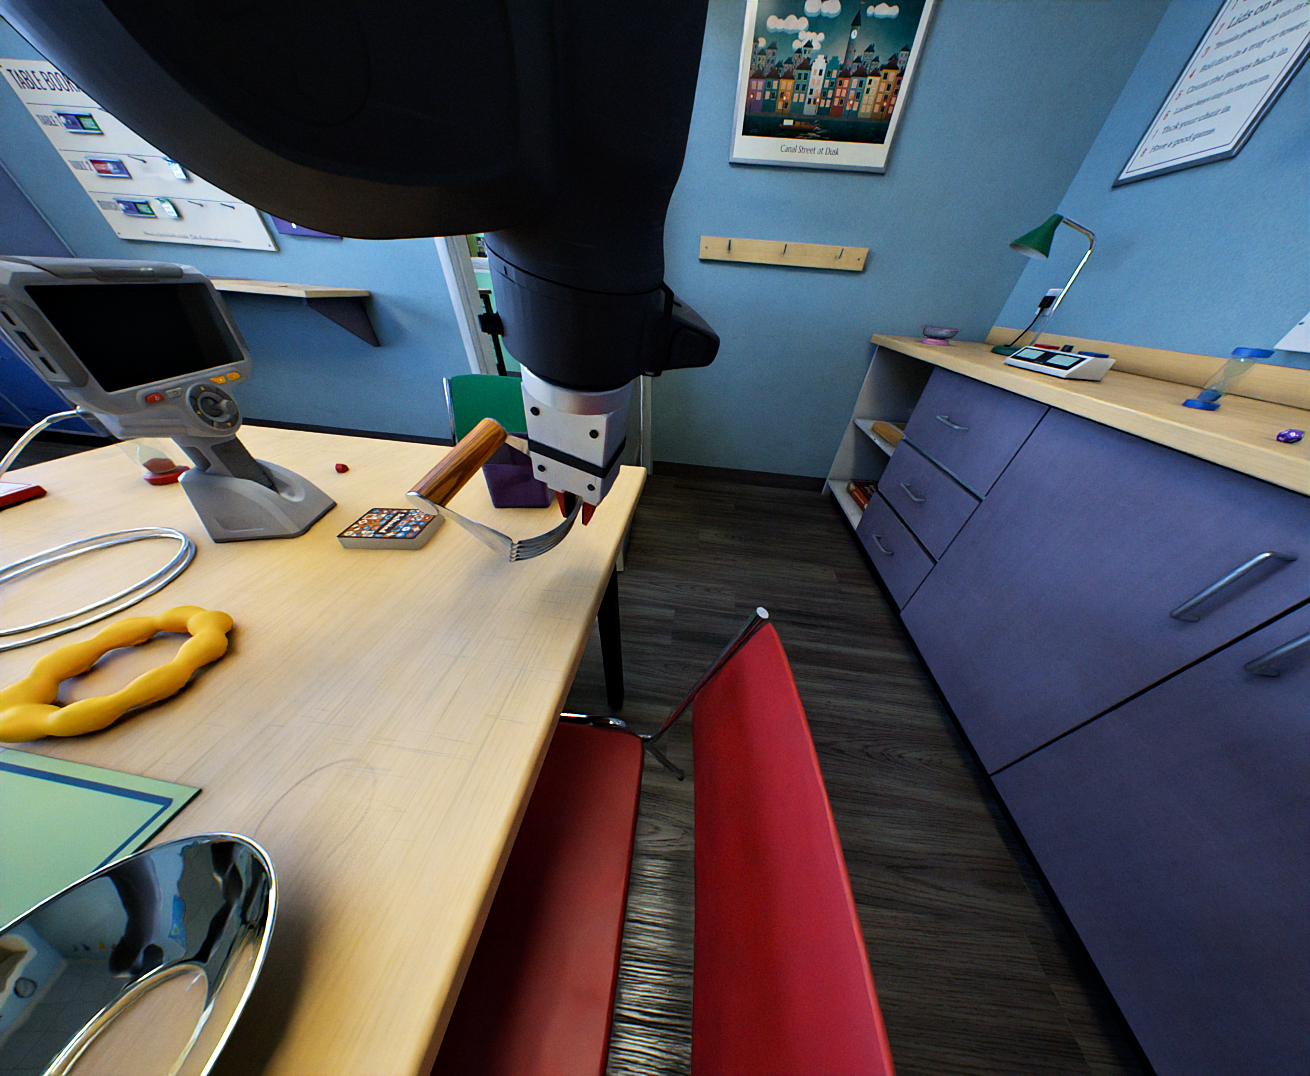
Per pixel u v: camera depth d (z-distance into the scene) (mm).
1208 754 488
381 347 1887
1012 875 746
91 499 432
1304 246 748
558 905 373
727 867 260
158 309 299
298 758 225
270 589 336
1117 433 636
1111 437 645
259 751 227
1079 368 813
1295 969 406
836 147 1266
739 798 272
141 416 310
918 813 825
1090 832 611
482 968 336
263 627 302
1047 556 736
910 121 1221
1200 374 868
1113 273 1103
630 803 450
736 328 1660
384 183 88
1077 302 1203
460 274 1668
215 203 1554
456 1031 307
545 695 270
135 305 284
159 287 300
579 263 138
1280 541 448
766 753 257
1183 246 944
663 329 178
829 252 1441
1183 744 513
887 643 1229
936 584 1049
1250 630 465
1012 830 807
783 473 2098
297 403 2149
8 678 253
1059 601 703
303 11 68
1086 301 1174
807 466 2055
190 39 66
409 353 1891
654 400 1910
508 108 91
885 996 604
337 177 84
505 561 391
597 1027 314
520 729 248
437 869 188
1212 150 897
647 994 590
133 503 431
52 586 322
